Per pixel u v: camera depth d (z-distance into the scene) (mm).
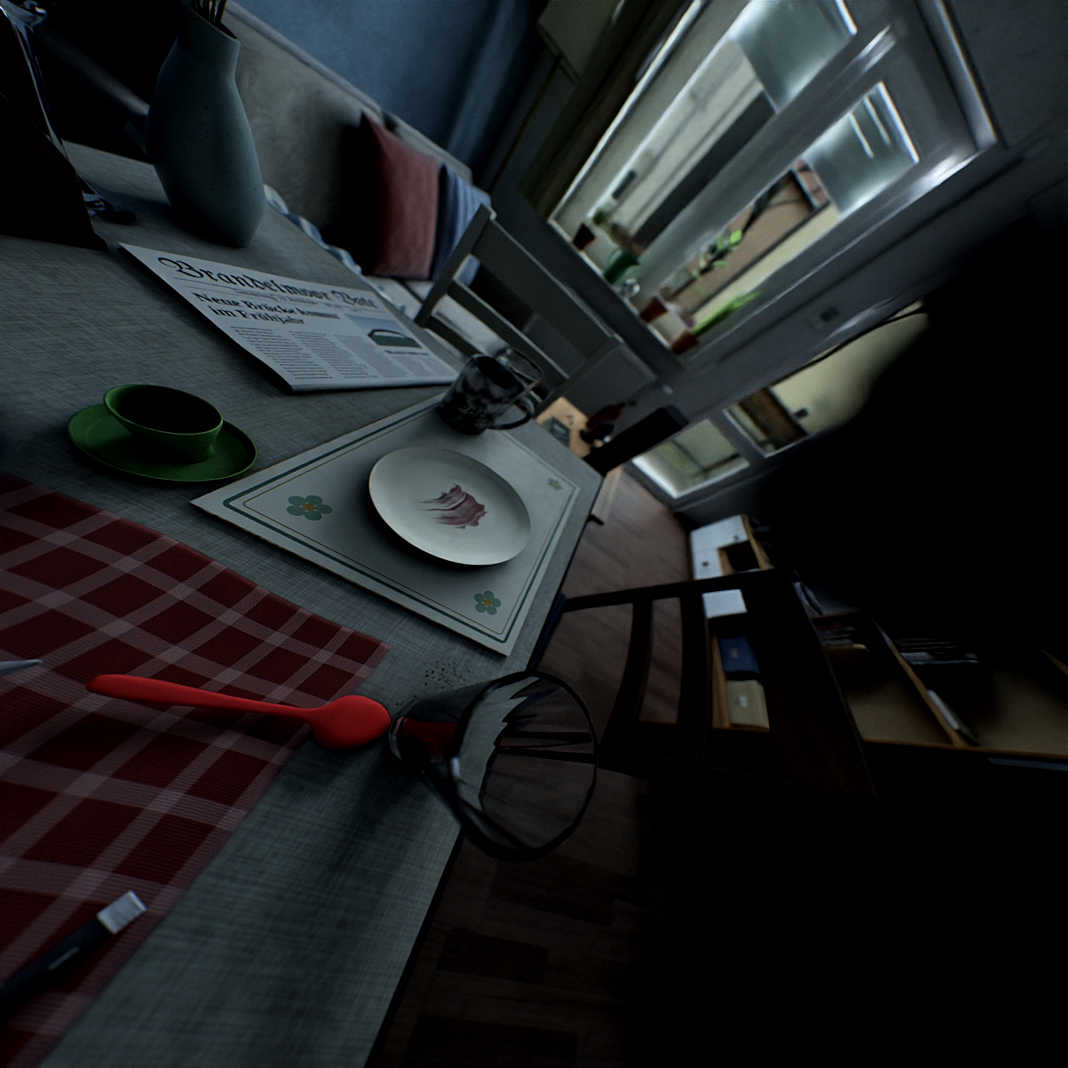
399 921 173
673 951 943
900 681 1473
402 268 1182
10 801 128
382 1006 155
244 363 298
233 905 146
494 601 320
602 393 2271
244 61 649
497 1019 665
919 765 805
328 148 865
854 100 1290
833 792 280
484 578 328
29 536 167
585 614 1506
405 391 419
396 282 1246
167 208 342
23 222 238
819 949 1277
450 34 1093
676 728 414
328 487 278
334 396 342
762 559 2095
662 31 1158
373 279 1148
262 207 347
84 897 127
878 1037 1221
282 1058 134
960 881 2469
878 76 1240
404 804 200
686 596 610
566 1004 741
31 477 179
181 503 213
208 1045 126
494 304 1721
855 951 1391
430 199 1094
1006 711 1215
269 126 747
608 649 1473
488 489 394
